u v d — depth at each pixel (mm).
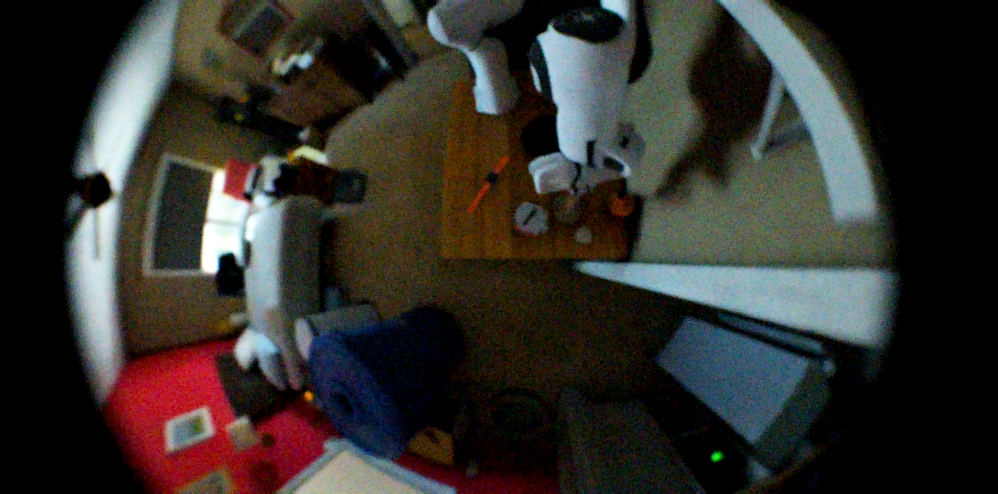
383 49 1389
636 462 426
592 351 1061
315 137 1860
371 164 1689
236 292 1452
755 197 98
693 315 843
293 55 833
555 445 948
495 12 236
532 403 1020
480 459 874
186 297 880
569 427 731
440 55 1619
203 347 917
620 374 984
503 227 535
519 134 541
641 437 552
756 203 98
